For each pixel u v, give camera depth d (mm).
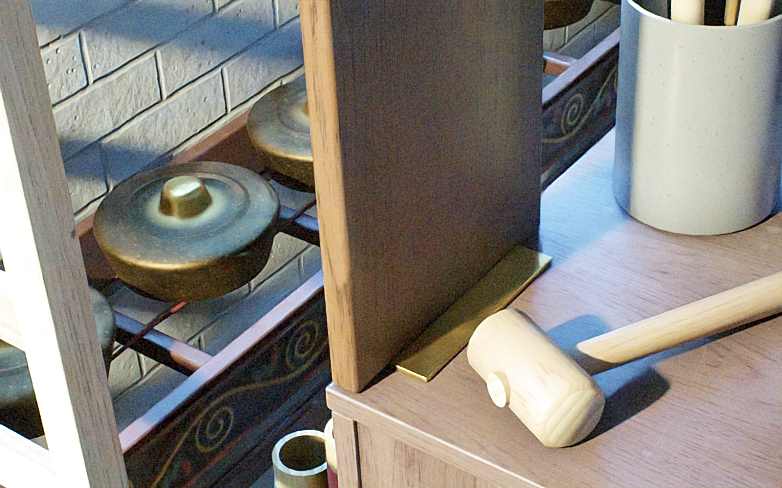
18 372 1359
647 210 1081
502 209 1036
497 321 929
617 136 1091
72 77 1708
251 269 1555
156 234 1537
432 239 967
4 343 1388
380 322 944
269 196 1589
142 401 2007
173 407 1405
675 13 989
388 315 950
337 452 987
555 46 2688
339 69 819
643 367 960
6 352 1383
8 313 929
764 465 881
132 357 1960
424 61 890
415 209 936
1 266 1709
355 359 934
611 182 1142
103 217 1572
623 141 1078
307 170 1674
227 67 1934
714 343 976
